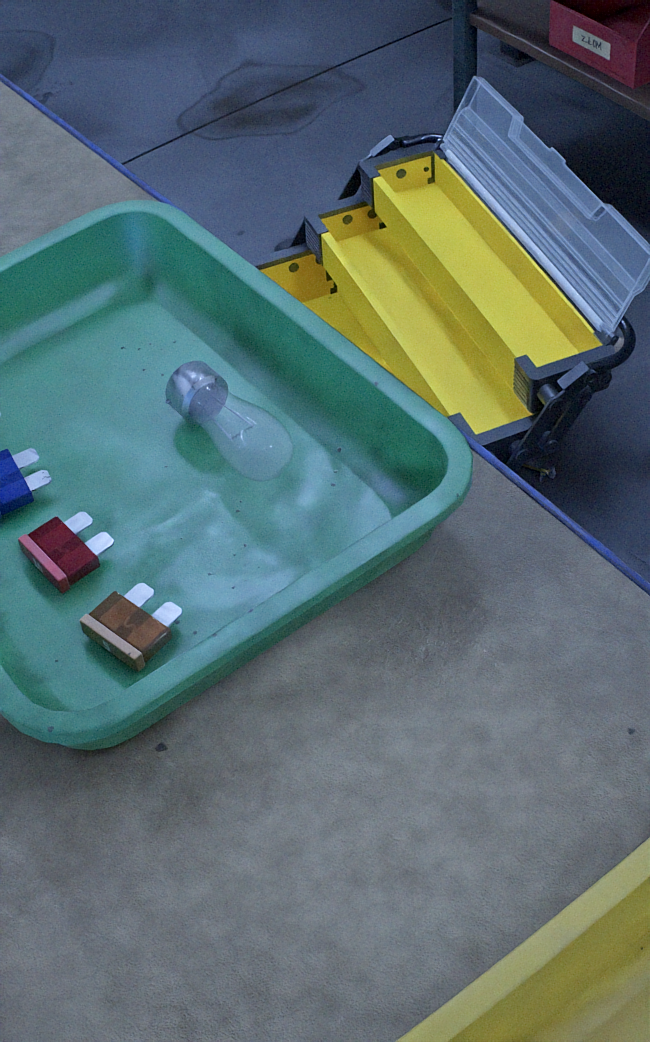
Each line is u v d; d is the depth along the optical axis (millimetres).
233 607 339
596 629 330
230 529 355
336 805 304
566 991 259
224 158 1963
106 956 282
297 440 374
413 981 275
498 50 2124
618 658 325
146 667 328
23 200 461
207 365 375
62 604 342
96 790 309
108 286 419
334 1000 273
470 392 1494
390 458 360
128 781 310
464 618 335
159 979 278
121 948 283
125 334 407
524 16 1811
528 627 332
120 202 413
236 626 306
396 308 1591
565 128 1973
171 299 414
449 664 327
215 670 314
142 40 2219
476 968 276
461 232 1593
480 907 285
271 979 277
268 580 344
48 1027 271
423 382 1450
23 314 407
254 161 1953
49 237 404
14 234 448
